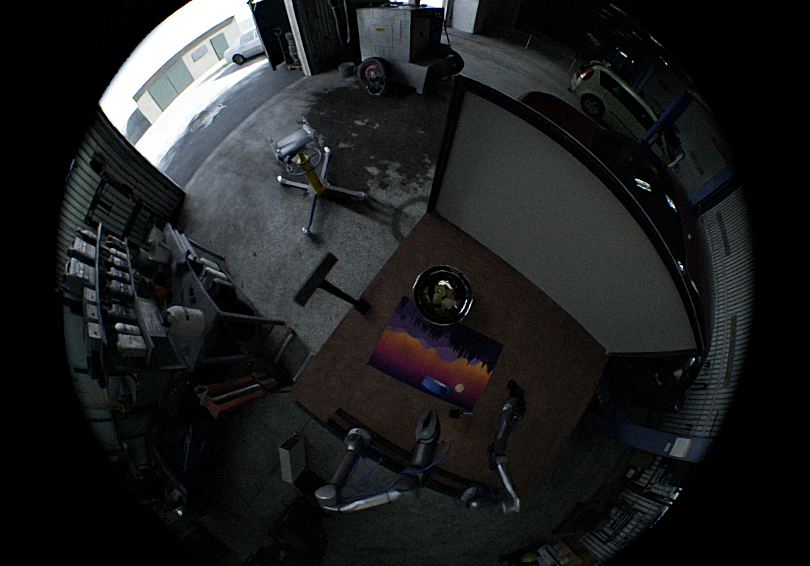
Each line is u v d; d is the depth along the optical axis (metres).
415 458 0.514
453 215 1.028
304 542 0.671
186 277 0.941
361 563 0.935
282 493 1.279
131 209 1.200
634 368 0.965
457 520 1.257
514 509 0.377
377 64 2.157
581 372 0.906
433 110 2.471
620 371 1.186
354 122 2.381
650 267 0.393
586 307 0.828
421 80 2.307
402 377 0.909
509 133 0.477
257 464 1.362
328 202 2.066
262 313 1.784
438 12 1.451
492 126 0.493
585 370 0.907
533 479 0.740
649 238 0.327
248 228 1.993
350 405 0.872
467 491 0.708
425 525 1.242
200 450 0.913
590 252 0.591
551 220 0.631
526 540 0.998
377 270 1.906
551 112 0.991
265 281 1.858
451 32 3.840
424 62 2.114
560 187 0.503
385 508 1.319
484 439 0.832
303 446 1.463
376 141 2.284
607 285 0.622
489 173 0.660
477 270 1.036
